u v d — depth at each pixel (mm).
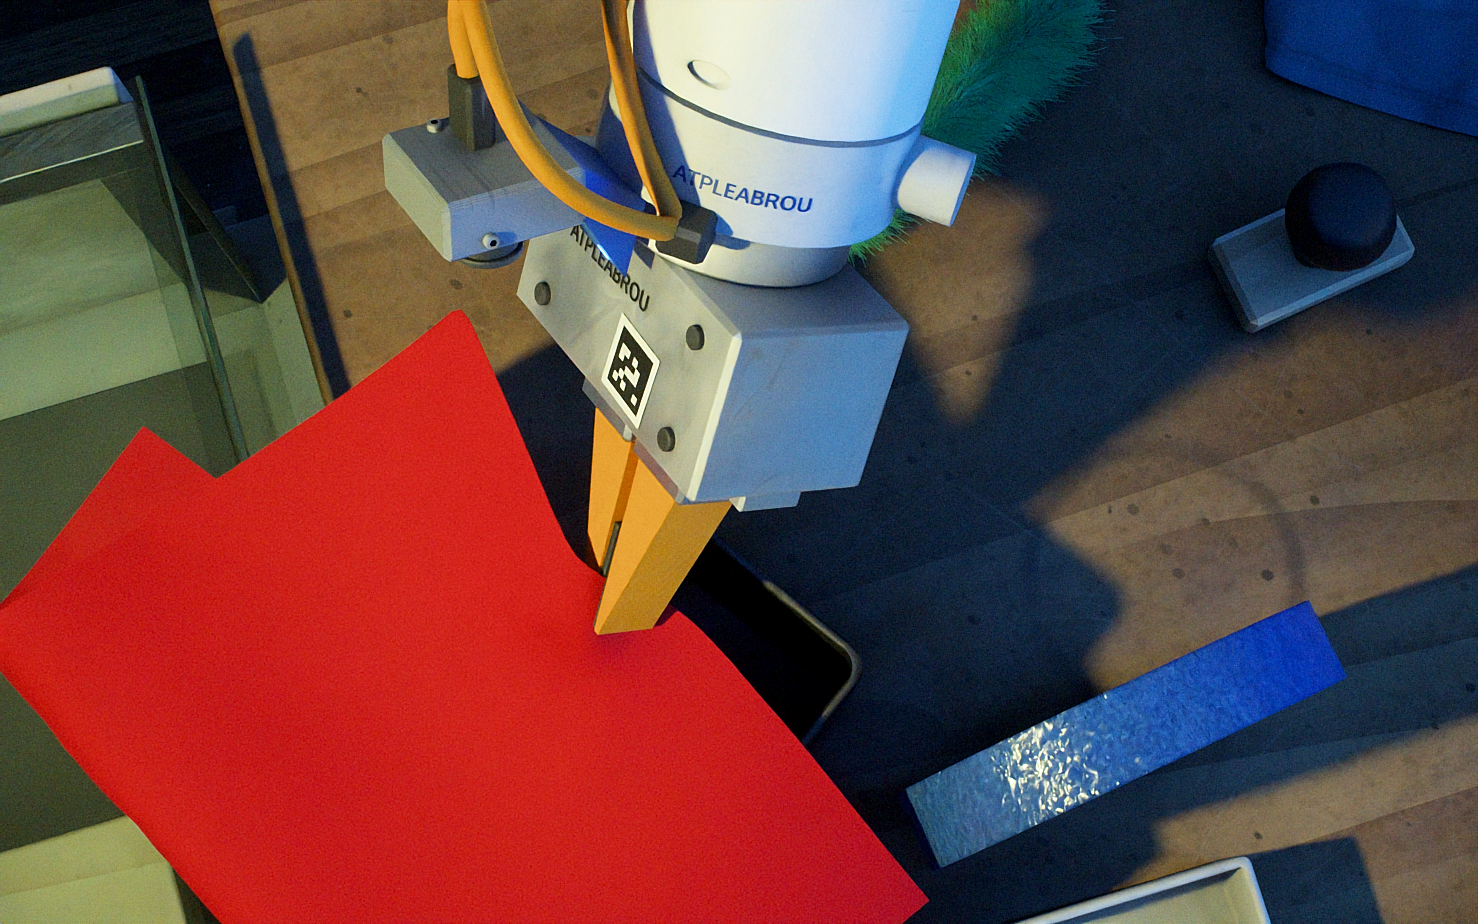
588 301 775
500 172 706
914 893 851
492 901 852
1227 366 961
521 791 853
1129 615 949
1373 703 946
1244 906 914
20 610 858
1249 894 900
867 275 964
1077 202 968
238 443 904
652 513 788
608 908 849
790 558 951
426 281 963
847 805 843
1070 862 938
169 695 858
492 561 836
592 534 815
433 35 975
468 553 842
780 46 699
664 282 743
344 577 863
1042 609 949
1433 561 952
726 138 712
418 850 855
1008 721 944
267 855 853
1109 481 955
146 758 856
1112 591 950
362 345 960
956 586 950
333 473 861
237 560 866
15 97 930
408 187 711
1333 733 944
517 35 975
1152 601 950
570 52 974
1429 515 955
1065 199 969
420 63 973
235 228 1170
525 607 833
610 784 846
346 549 862
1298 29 970
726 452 738
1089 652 947
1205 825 940
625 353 761
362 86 972
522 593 831
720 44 703
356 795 858
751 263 736
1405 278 966
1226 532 953
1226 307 964
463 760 857
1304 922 936
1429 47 975
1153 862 938
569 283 782
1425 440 958
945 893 936
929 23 710
